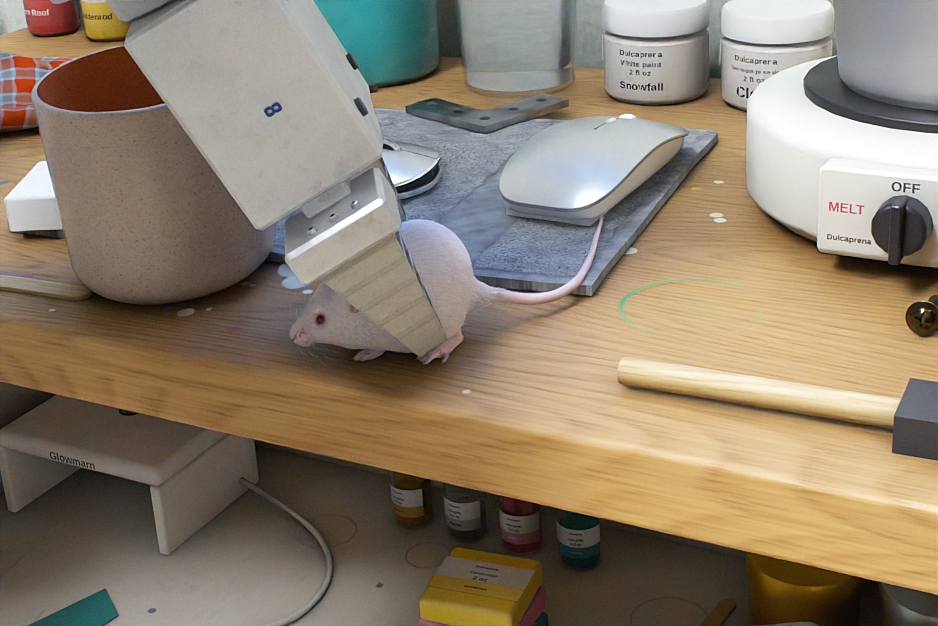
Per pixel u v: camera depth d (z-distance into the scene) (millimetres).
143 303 540
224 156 433
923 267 546
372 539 939
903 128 539
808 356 481
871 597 855
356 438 480
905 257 521
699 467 422
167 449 935
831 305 518
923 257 518
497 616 785
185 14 415
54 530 967
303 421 488
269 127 431
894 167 519
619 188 592
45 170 641
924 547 397
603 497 441
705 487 423
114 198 518
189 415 513
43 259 598
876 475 409
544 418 450
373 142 439
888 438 428
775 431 435
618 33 755
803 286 535
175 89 423
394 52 814
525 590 804
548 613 856
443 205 621
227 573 911
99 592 896
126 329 528
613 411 452
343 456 485
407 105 752
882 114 545
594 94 788
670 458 426
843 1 569
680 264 560
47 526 972
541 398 462
